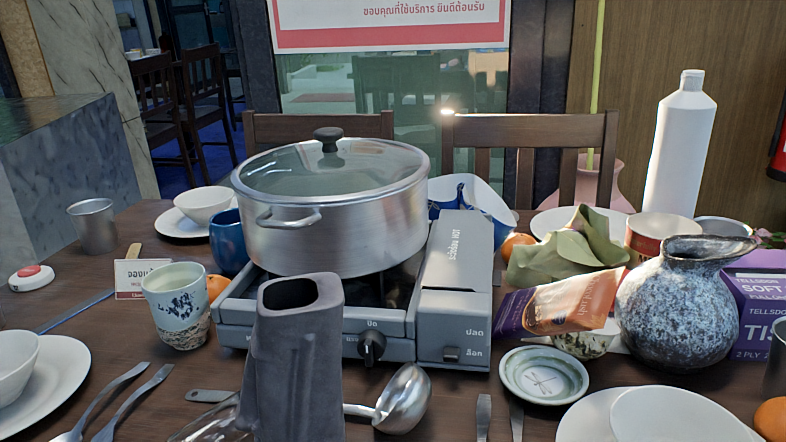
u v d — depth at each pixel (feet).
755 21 5.295
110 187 6.888
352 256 2.000
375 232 1.996
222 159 13.351
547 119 4.115
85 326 2.466
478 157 4.319
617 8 5.476
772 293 1.950
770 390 1.800
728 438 1.524
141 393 1.974
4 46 8.281
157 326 2.196
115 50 8.478
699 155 2.797
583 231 2.551
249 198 1.987
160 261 2.655
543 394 1.886
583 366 1.940
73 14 7.835
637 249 2.375
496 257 2.883
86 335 2.399
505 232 2.724
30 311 2.609
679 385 1.932
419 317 1.938
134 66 9.120
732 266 2.141
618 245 2.672
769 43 5.352
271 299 1.361
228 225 2.691
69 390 1.978
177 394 2.016
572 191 4.276
